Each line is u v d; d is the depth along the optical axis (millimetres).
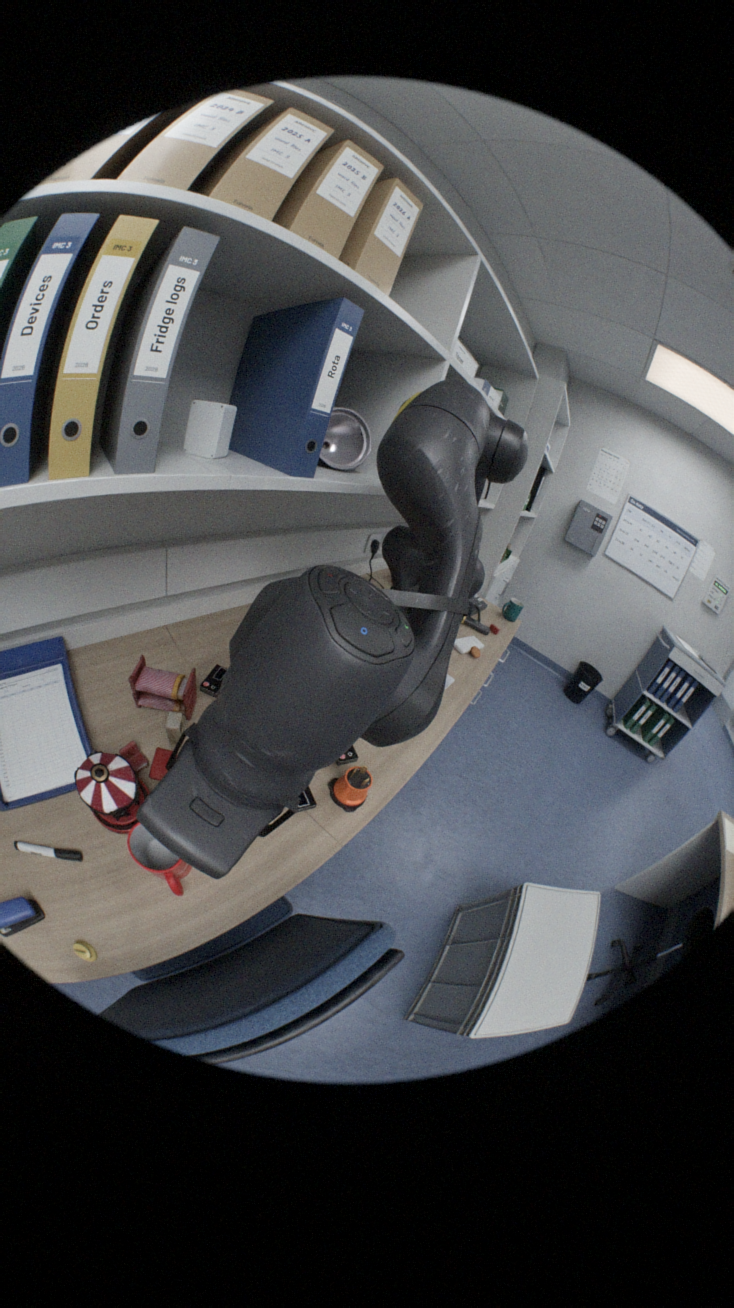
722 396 600
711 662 1385
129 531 574
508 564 1873
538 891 496
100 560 506
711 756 1505
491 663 1031
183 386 502
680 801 1060
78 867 184
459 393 300
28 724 325
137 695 490
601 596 2155
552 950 269
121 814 261
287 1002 67
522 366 1075
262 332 483
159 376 256
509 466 387
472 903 660
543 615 2542
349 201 227
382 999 311
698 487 1360
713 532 1319
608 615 2126
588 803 1209
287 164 129
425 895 763
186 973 140
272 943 212
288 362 448
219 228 183
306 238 251
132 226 104
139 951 113
